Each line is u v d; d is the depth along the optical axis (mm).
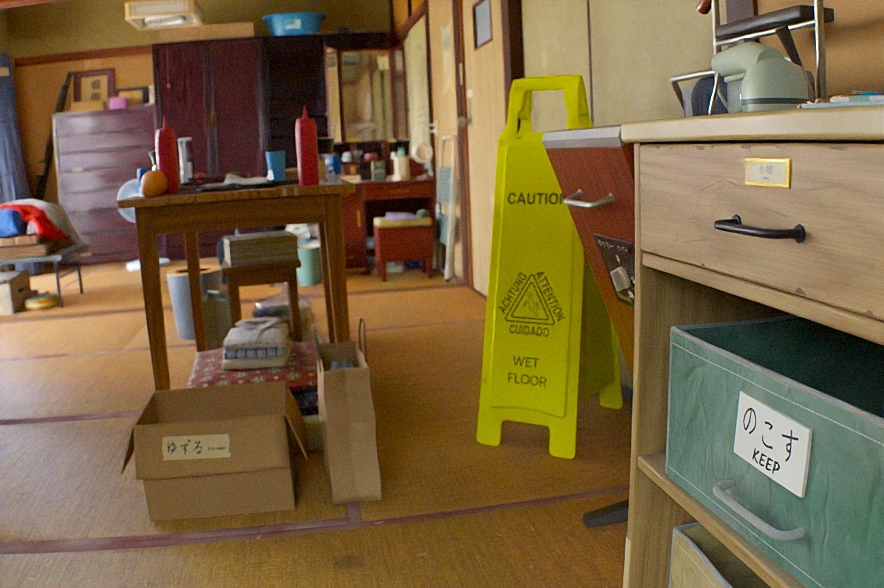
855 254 532
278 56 5829
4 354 3074
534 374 1864
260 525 1542
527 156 1868
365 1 6427
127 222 5989
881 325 513
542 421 1861
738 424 734
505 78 3152
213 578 1331
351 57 4841
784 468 657
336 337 1949
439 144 4774
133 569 1355
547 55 2772
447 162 4570
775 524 680
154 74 5661
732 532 755
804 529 635
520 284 1882
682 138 761
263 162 5962
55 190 6211
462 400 2303
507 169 1898
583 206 1142
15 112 5439
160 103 5711
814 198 576
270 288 4454
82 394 2479
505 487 1686
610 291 1328
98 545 1442
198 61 5714
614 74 2127
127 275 5293
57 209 4343
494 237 1927
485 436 1945
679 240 815
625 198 1071
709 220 747
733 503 704
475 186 3924
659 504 1000
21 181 5444
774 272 642
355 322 3446
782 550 671
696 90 1287
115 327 3542
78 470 1831
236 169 5939
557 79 1851
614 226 1165
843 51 1155
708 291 952
